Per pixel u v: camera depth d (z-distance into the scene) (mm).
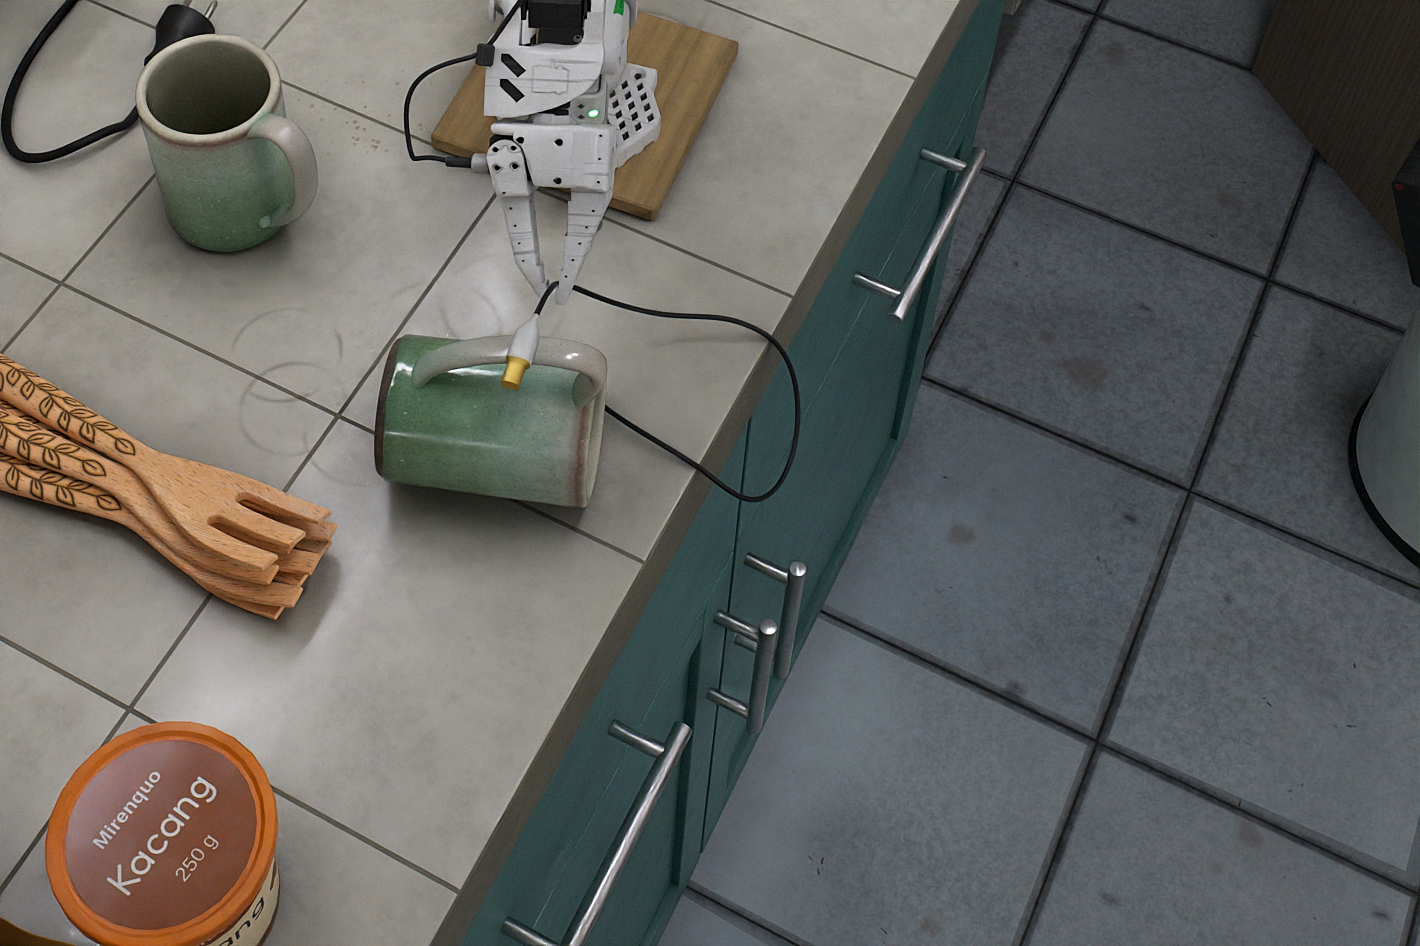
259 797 936
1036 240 2308
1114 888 1820
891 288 1415
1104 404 2162
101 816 930
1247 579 2025
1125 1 2563
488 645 1083
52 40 1377
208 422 1175
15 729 1051
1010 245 2303
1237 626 1991
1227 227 2322
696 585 1296
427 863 1005
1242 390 2174
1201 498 2086
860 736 1914
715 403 1185
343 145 1316
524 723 1054
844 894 1815
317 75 1357
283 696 1063
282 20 1391
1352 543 2052
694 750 1544
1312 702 1938
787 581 1424
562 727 1071
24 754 1042
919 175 1535
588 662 1077
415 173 1300
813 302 1301
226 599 1095
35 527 1129
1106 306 2247
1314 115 2384
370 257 1255
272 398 1186
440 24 1389
